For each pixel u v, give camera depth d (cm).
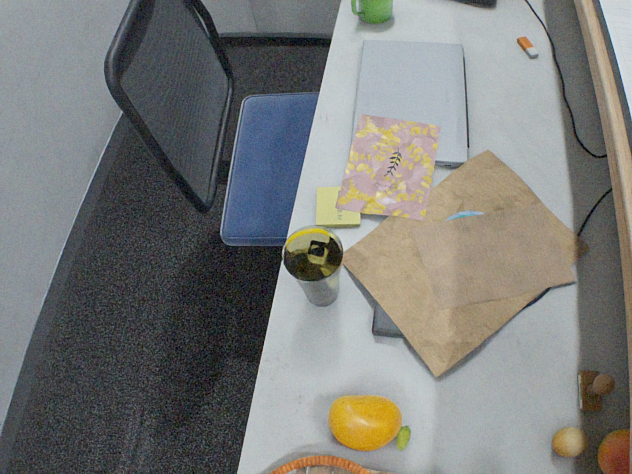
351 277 80.7
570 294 75.1
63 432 144.6
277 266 165.0
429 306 74.2
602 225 80.0
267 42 217.3
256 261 166.6
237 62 213.1
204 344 154.8
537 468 63.7
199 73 112.5
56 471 138.7
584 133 89.3
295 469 67.6
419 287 75.9
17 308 146.4
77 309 164.9
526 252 79.1
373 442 62.5
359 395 66.5
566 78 96.2
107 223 180.4
